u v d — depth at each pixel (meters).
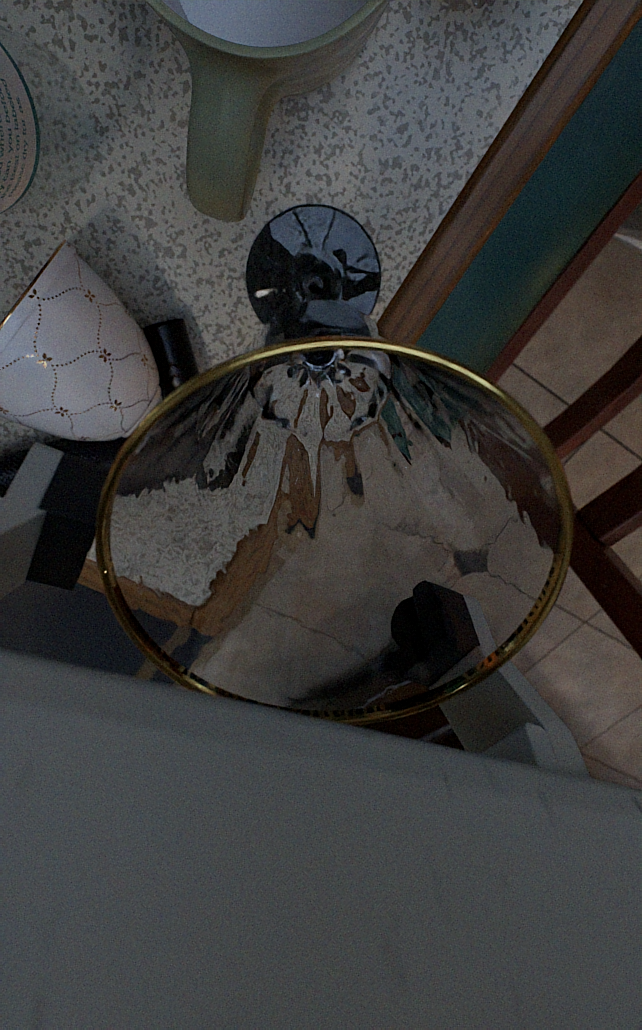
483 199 0.283
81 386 0.253
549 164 0.504
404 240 0.293
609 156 0.503
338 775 0.070
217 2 0.239
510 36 0.250
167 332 0.293
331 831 0.065
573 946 0.070
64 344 0.242
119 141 0.267
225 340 0.318
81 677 0.063
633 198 0.564
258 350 0.071
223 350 0.321
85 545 0.093
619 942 0.074
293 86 0.219
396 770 0.075
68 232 0.287
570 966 0.068
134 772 0.058
